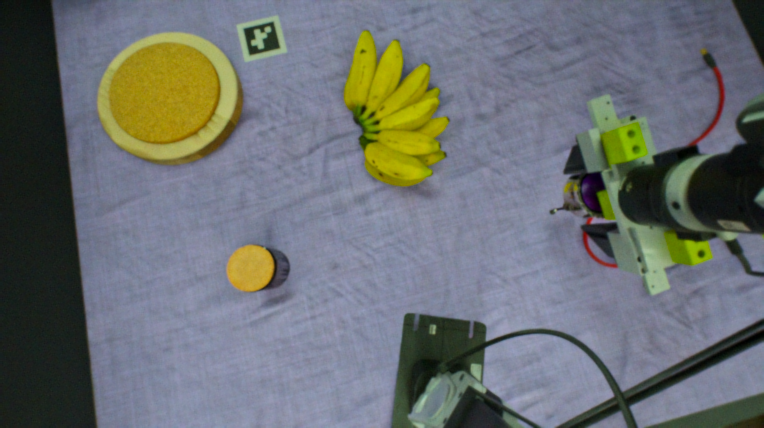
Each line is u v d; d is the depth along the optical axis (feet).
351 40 1.954
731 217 0.702
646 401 1.647
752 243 1.783
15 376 1.315
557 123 1.883
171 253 1.739
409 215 1.787
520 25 1.983
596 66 1.945
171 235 1.755
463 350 1.644
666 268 1.756
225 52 1.932
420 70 1.667
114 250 1.739
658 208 0.859
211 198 1.790
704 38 1.983
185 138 1.733
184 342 1.668
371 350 1.671
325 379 1.647
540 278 1.740
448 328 1.660
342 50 1.943
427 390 1.368
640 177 0.934
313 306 1.703
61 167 1.757
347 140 1.852
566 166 1.290
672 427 1.637
